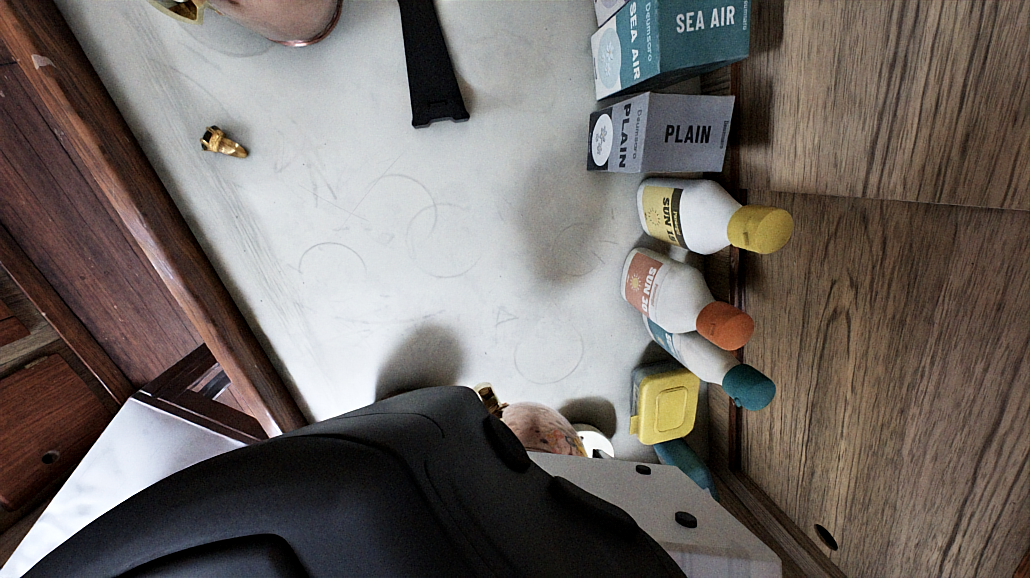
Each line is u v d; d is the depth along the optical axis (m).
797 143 0.270
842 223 0.263
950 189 0.193
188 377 0.513
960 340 0.215
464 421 0.052
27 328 0.910
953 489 0.242
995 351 0.201
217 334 0.290
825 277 0.289
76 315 1.023
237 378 0.304
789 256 0.316
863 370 0.280
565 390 0.433
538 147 0.329
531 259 0.365
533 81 0.309
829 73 0.234
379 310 0.347
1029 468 0.201
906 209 0.223
